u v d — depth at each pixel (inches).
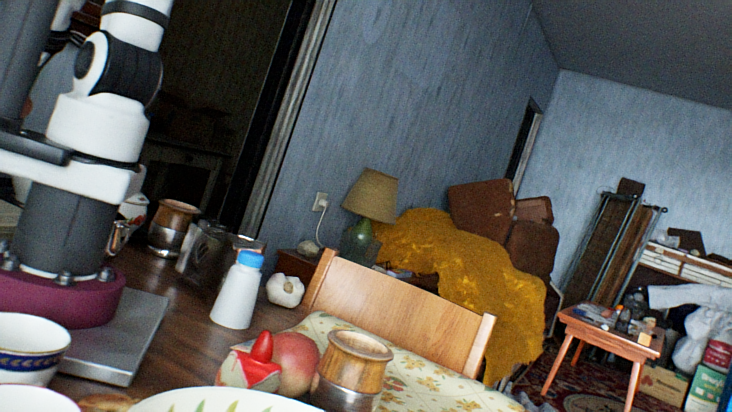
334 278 51.02
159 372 28.25
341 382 27.47
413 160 146.80
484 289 118.47
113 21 28.90
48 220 28.05
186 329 34.38
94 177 27.92
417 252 117.40
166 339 32.15
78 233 28.53
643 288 230.03
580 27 208.77
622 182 257.90
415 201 156.66
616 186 260.99
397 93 127.15
